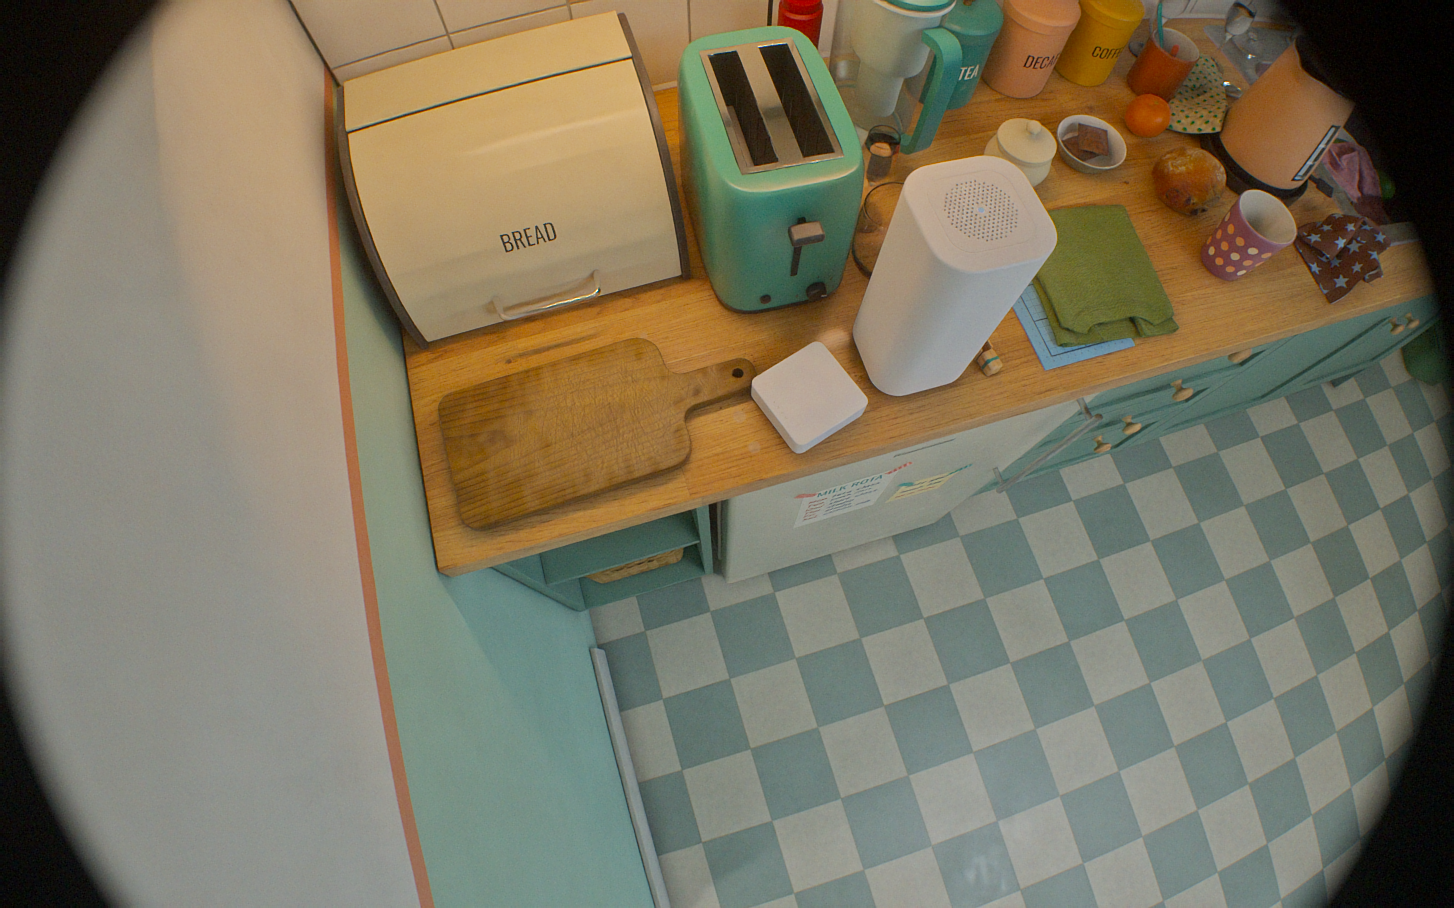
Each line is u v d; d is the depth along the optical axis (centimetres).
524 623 96.8
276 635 38.2
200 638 31.4
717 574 159.1
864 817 141.9
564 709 105.4
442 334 75.2
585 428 71.0
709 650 153.6
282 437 45.2
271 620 38.1
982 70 83.3
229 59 47.2
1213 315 77.5
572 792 94.8
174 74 38.5
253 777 32.1
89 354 27.9
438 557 68.5
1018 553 160.2
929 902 136.0
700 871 138.7
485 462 69.9
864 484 96.3
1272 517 162.4
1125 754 144.9
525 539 69.1
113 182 31.2
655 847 140.3
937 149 85.4
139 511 29.4
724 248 67.1
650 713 149.3
